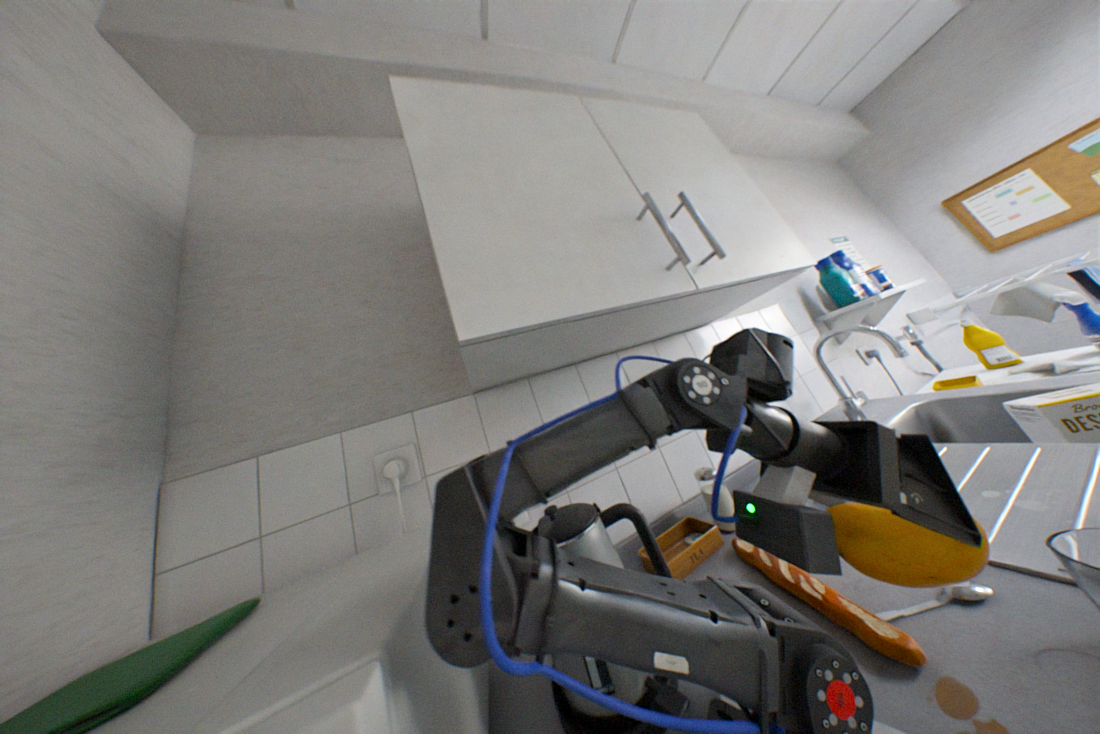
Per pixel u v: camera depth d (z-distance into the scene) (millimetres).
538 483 189
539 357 498
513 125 481
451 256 340
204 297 538
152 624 358
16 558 273
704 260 450
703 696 267
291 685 145
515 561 172
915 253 1589
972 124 1339
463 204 378
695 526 543
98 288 405
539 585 167
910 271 1466
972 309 1485
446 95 467
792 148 1557
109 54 508
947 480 188
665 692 253
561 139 502
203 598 380
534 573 185
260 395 500
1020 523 311
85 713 167
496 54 824
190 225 585
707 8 956
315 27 656
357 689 128
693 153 617
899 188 1617
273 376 517
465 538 163
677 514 597
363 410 535
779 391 222
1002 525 317
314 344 558
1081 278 962
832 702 148
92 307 392
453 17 777
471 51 794
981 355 903
